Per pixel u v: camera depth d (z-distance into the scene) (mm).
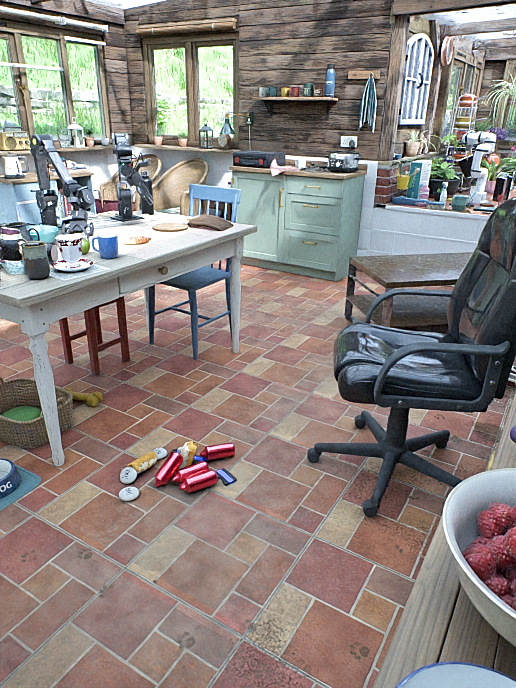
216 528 1806
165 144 5522
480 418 2496
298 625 1470
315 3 4215
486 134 4461
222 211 5319
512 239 1607
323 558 1692
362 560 1687
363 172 4392
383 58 4092
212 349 3167
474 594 431
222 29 4656
